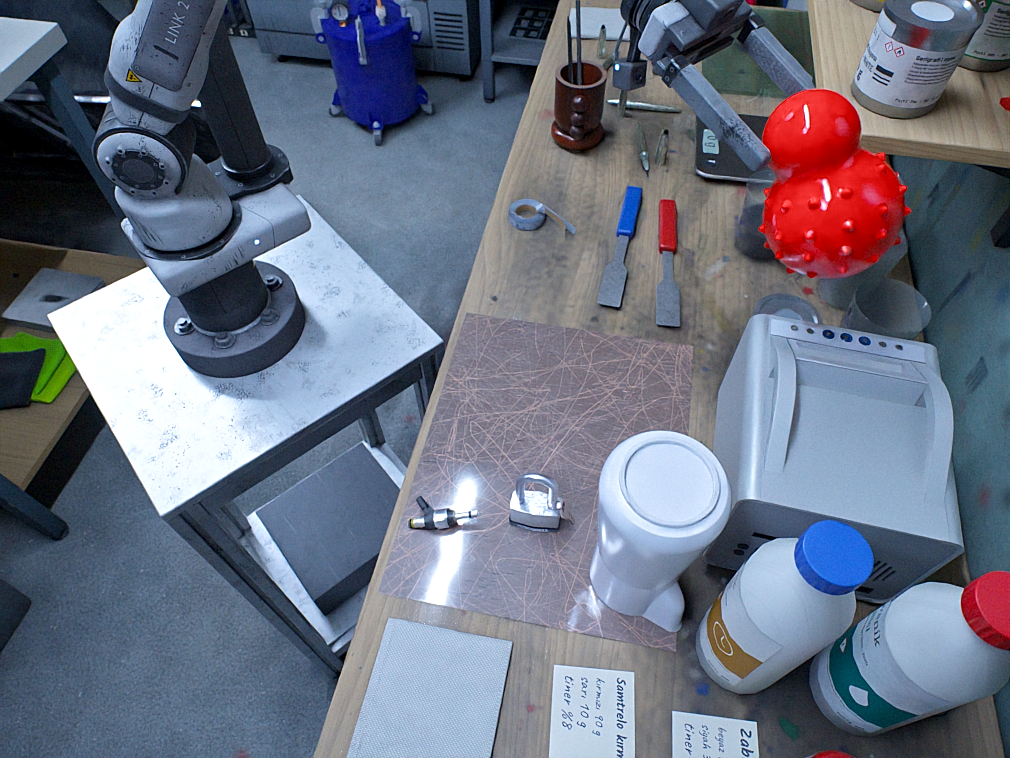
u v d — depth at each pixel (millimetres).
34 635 1523
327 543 1385
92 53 2126
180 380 867
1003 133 592
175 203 695
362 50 2286
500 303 903
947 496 559
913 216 982
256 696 1450
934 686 463
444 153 2534
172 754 1386
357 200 2380
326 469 1483
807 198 514
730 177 1028
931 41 547
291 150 2545
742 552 644
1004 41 623
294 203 787
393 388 902
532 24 2688
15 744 1396
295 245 1010
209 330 846
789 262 551
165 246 726
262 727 1415
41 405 1620
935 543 547
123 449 808
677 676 633
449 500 736
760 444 588
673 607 621
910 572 597
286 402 847
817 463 577
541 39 2622
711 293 913
